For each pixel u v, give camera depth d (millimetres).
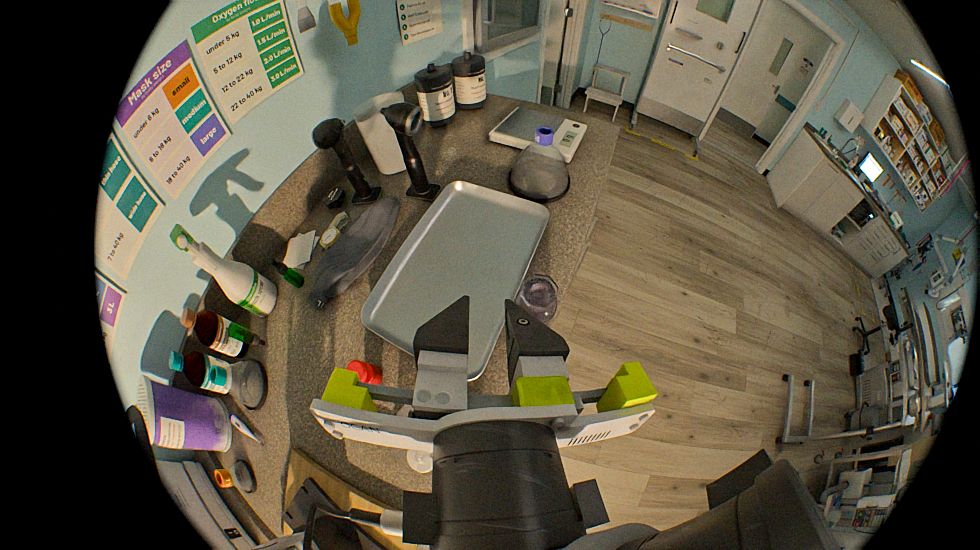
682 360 1166
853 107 953
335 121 283
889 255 1197
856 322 1283
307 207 396
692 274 1471
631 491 789
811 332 1247
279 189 314
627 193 1811
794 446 774
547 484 59
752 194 2080
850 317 1319
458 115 620
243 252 261
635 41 1944
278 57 197
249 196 260
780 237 1785
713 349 1200
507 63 981
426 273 362
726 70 1549
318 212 411
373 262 365
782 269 1571
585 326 1252
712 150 2430
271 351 251
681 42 1560
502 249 396
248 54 139
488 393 284
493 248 396
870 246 1408
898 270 1205
